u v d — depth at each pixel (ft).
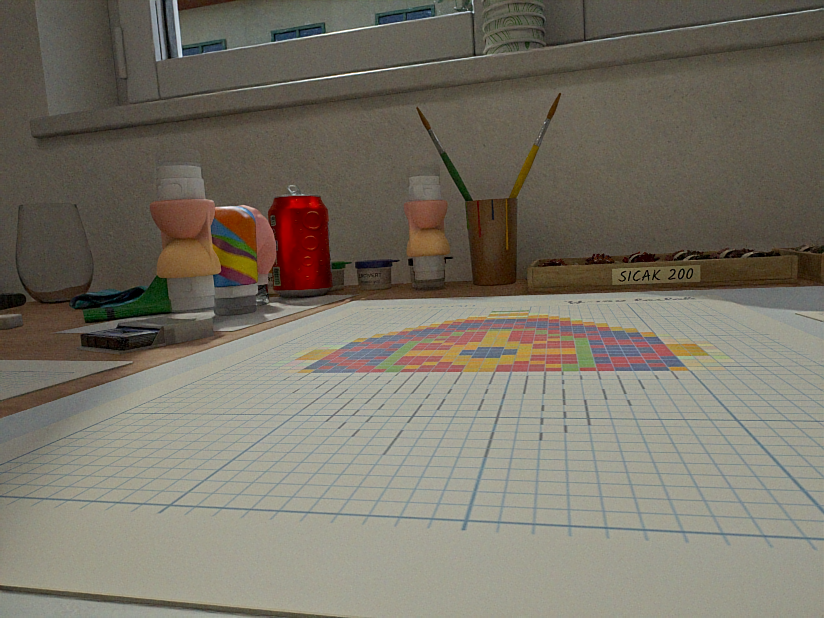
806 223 2.159
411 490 0.459
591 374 0.784
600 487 0.444
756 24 2.085
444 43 2.799
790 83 2.116
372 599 0.323
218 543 0.394
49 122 2.899
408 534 0.391
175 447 0.592
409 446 0.555
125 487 0.498
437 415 0.645
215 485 0.491
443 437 0.574
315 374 0.881
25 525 0.438
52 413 0.767
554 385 0.740
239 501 0.457
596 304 1.476
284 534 0.401
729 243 2.233
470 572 0.343
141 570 0.366
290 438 0.598
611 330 1.101
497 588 0.326
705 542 0.360
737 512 0.394
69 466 0.556
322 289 2.140
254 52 3.049
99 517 0.444
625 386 0.716
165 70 3.193
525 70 2.303
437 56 2.815
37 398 0.849
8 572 0.373
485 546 0.370
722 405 0.621
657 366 0.806
